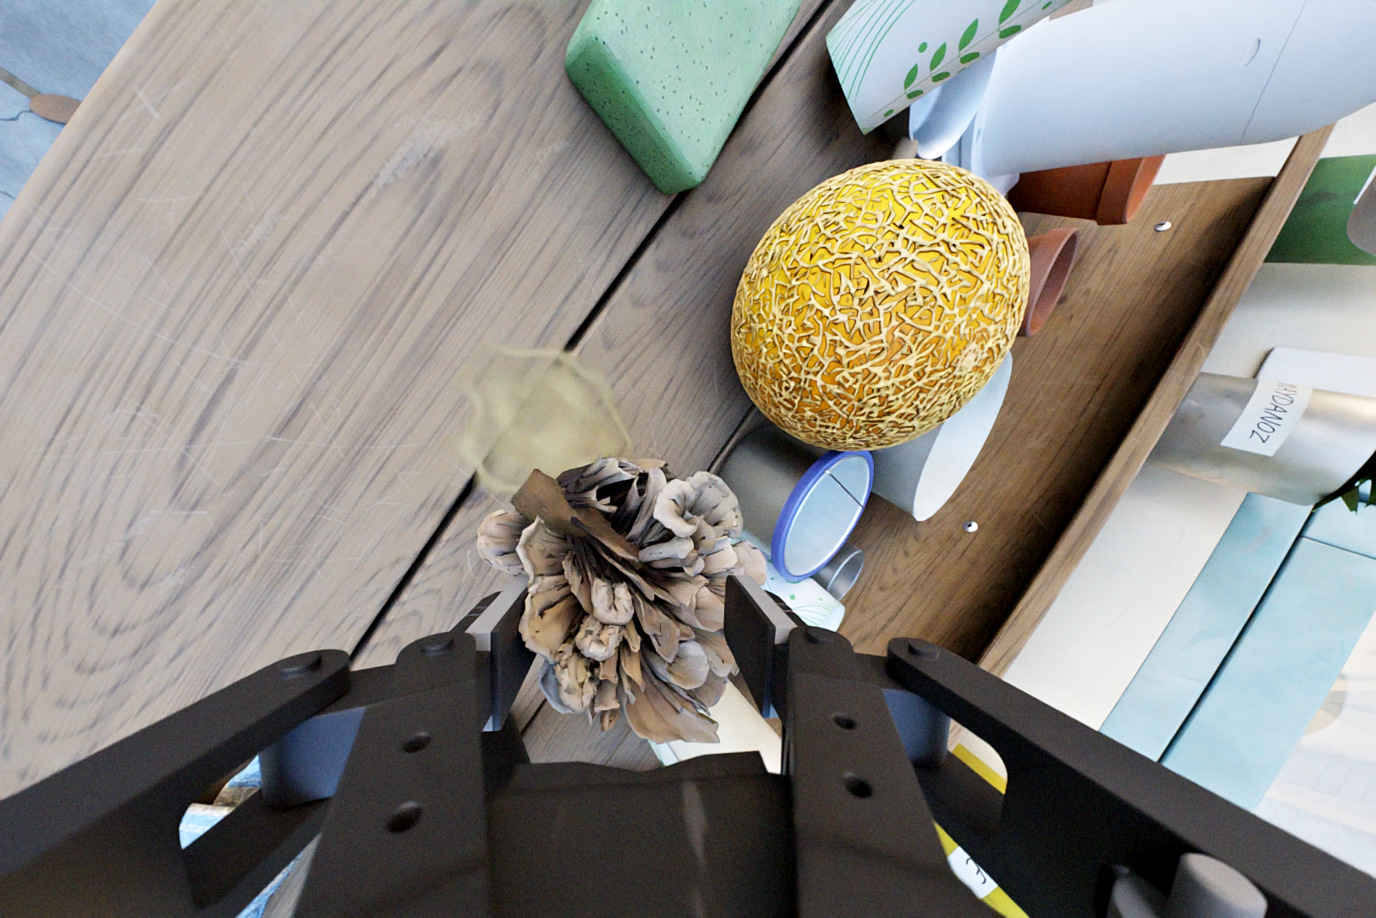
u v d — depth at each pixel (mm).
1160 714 303
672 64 131
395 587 183
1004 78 258
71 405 101
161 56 87
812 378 167
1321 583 284
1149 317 392
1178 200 420
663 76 131
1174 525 339
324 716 51
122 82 85
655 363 221
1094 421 385
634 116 138
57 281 91
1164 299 390
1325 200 286
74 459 105
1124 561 350
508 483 196
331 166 114
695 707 110
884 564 448
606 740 372
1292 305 347
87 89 425
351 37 105
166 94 90
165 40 86
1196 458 289
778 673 76
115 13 414
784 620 81
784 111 202
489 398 173
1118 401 380
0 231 83
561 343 183
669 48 129
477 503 190
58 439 102
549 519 116
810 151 223
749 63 147
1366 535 279
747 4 137
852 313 147
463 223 141
